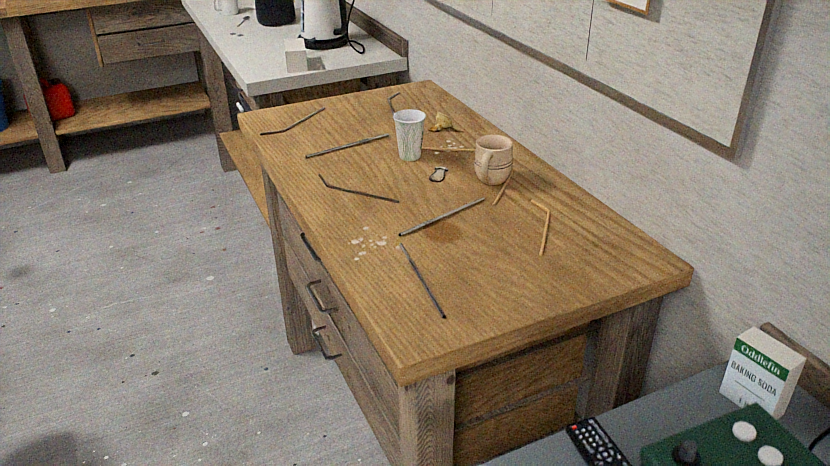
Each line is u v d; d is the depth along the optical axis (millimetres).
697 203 1257
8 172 3527
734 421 798
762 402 1038
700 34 1133
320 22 2334
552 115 1614
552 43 1515
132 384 2235
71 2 3128
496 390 1412
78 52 3700
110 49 3349
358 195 1544
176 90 3886
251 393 2199
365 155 1715
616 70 1345
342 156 1711
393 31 2344
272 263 2812
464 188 1567
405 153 1674
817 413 1065
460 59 1965
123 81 3877
